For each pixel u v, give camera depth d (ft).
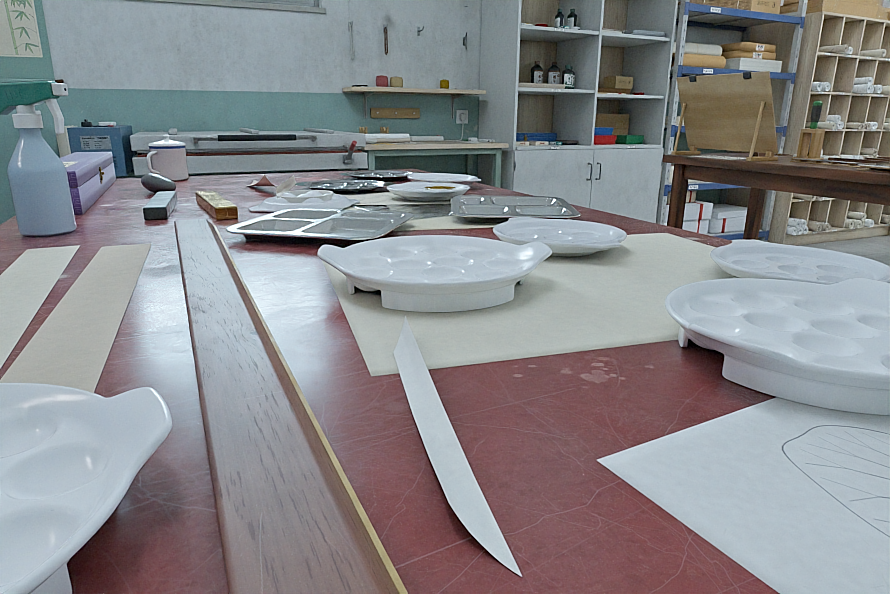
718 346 1.228
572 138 12.669
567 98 12.668
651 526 0.800
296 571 0.642
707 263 2.270
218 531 0.784
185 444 0.991
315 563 0.654
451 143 11.043
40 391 0.969
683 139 15.029
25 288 1.866
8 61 8.960
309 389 1.197
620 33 11.976
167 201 3.298
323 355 1.368
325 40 10.837
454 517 0.816
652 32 12.116
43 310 1.664
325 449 0.943
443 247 2.218
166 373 1.264
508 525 0.801
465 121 12.396
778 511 0.830
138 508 0.827
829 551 0.752
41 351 1.368
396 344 1.436
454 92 11.466
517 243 2.329
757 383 1.196
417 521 0.808
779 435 1.032
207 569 0.717
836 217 15.799
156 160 4.903
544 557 0.743
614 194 12.625
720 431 1.045
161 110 10.050
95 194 3.815
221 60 10.223
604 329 1.549
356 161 9.300
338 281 1.979
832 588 0.691
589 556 0.745
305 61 10.795
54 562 0.590
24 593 0.558
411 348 1.352
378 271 1.892
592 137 12.079
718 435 1.031
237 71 10.375
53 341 1.430
